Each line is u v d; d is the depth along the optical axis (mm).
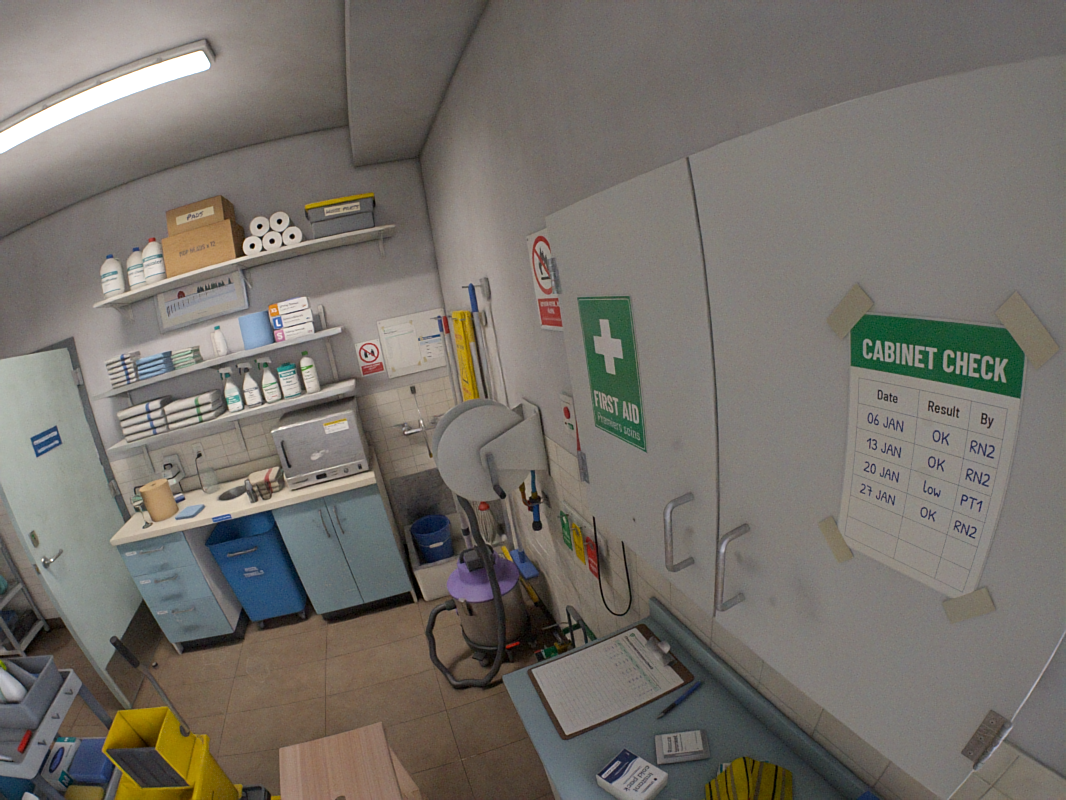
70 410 1910
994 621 178
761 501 400
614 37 653
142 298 2144
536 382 1538
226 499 2373
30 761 474
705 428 462
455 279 2394
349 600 2412
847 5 288
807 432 331
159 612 1981
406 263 2765
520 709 842
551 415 1477
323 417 2287
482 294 1854
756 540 415
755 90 450
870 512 279
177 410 2163
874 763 429
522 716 822
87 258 1961
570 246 650
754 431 392
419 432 2931
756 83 444
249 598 2263
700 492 494
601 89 746
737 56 451
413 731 1636
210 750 1416
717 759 630
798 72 384
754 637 437
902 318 229
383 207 2641
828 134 237
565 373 1281
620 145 754
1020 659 154
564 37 792
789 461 356
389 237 2694
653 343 517
